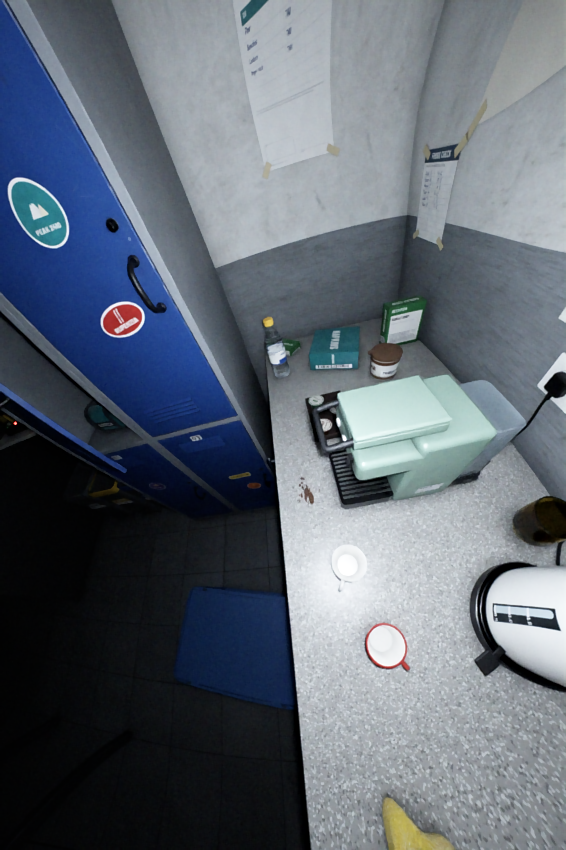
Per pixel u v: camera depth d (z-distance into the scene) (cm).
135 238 31.4
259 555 129.9
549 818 18.8
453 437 27.2
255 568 126.1
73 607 136.7
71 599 132.7
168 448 80.2
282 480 55.5
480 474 43.0
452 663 27.6
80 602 137.9
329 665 32.3
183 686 97.4
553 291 28.9
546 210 26.5
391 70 37.5
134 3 32.3
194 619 90.3
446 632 30.3
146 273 35.9
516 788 19.6
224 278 74.2
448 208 44.2
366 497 46.3
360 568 37.4
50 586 122.4
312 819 21.5
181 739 82.5
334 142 46.2
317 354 72.0
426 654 29.4
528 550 32.6
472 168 34.7
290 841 59.2
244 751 76.0
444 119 36.6
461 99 33.1
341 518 46.3
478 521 38.2
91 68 22.3
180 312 42.4
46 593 118.5
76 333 42.8
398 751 23.2
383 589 36.8
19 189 23.7
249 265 71.5
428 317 67.2
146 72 36.0
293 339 96.1
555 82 24.3
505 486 40.0
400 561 38.6
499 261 36.9
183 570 135.8
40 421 47.0
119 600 133.1
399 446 30.3
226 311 73.8
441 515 41.0
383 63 36.9
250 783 68.8
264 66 36.3
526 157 27.1
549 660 18.2
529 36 25.9
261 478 105.7
